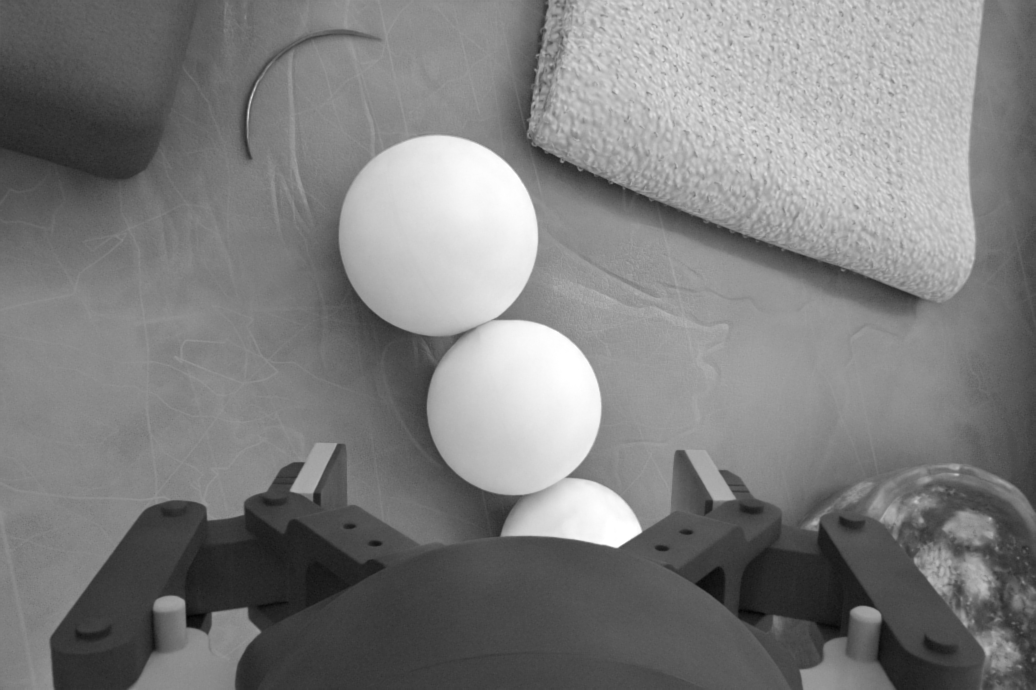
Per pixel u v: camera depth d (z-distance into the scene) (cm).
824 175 40.8
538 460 30.8
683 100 38.5
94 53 26.2
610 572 11.6
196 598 19.5
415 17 37.0
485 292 30.7
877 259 42.2
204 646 16.1
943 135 44.7
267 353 32.8
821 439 42.0
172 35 27.4
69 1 26.1
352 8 35.9
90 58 26.1
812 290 43.0
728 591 18.4
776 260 42.4
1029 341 48.2
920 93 44.5
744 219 40.1
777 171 39.7
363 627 11.0
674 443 39.0
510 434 30.3
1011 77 50.5
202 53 33.4
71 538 29.7
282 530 18.8
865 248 41.8
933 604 16.5
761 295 41.8
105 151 28.4
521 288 32.2
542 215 38.0
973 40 46.4
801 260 43.0
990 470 45.9
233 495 31.8
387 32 36.4
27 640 28.9
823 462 41.9
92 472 30.2
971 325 46.7
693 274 40.5
